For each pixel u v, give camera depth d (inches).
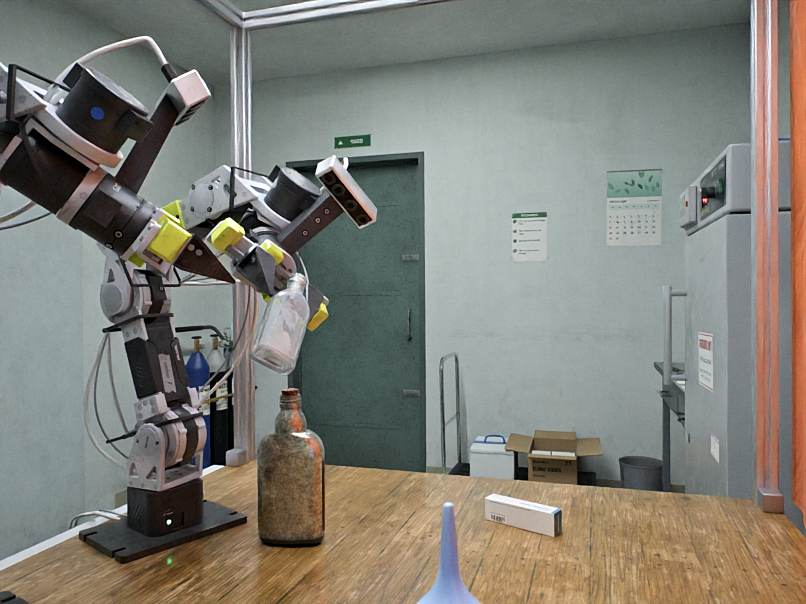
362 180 165.50
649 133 140.88
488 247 151.63
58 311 119.32
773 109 36.04
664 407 110.95
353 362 166.76
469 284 153.06
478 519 34.54
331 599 25.57
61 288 120.03
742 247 48.72
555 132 146.80
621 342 143.05
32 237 113.81
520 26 136.31
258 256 25.12
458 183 153.60
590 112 144.49
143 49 145.56
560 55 146.30
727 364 49.12
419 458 161.76
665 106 139.86
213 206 29.76
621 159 142.65
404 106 157.38
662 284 140.42
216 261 22.47
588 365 145.19
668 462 110.85
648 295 141.29
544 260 147.81
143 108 20.57
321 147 164.02
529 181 148.65
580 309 145.58
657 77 140.28
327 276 168.68
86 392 33.22
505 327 150.64
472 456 132.02
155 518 31.37
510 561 29.08
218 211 29.64
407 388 162.50
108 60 134.88
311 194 28.88
